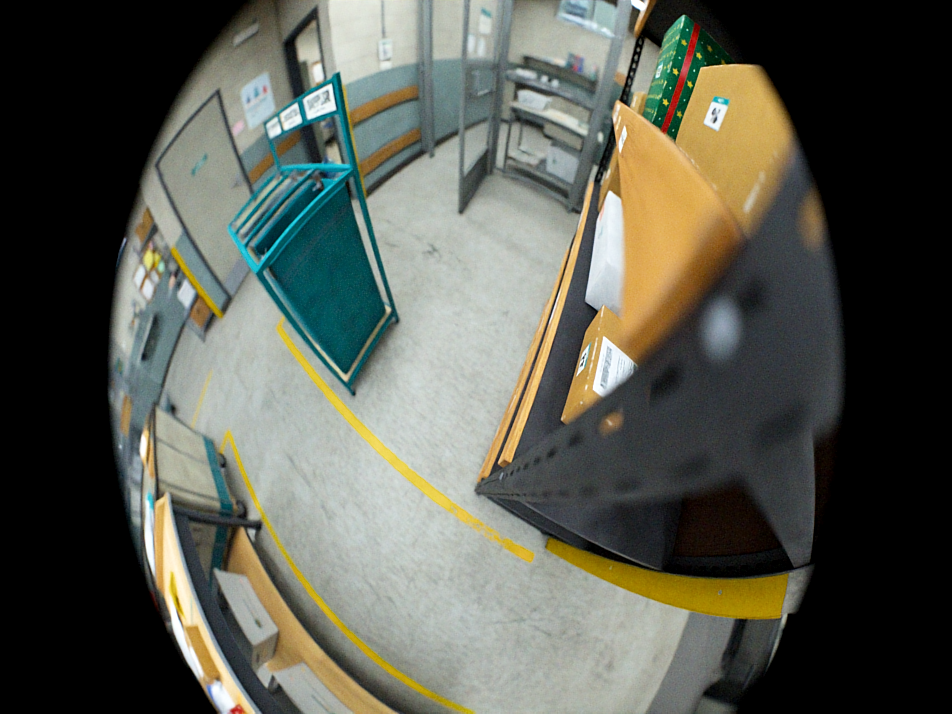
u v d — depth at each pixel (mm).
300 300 707
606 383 331
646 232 79
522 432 388
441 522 1082
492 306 1593
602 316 382
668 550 298
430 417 1283
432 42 1251
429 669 740
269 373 1269
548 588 967
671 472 57
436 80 1878
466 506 1123
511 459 368
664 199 62
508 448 375
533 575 997
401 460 1181
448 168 2384
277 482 1007
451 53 1710
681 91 106
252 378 1232
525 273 1743
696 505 286
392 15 772
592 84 2286
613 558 500
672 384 449
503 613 911
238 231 579
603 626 844
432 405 1309
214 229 907
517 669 764
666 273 55
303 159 1758
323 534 961
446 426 1272
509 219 2009
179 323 1142
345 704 405
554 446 163
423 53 1424
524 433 386
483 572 997
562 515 337
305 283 705
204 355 1215
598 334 366
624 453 69
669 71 97
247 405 1146
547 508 341
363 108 1348
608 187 607
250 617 355
